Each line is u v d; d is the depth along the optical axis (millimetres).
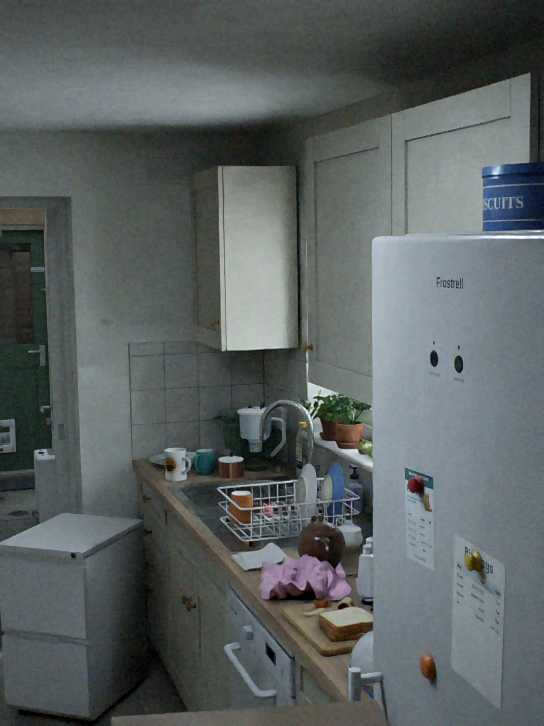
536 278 1290
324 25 2275
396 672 1771
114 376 4498
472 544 1486
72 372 4621
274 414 4448
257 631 2803
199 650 3568
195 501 4032
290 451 4387
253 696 2891
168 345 4548
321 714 1525
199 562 3528
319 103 3548
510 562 1386
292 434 4350
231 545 3219
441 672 1603
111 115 3781
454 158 2190
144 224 4466
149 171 4441
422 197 2345
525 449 1336
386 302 1734
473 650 1498
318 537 2934
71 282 4490
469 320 1462
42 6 2049
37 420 8580
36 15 2128
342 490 3301
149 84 3069
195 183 4385
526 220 1623
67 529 4189
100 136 4371
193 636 3643
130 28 2273
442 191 2250
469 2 2073
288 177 4109
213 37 2388
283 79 3017
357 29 2323
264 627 2763
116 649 4137
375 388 1798
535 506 1319
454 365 1510
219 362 4625
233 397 4662
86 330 4440
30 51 2518
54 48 2486
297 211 4168
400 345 1689
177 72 2864
